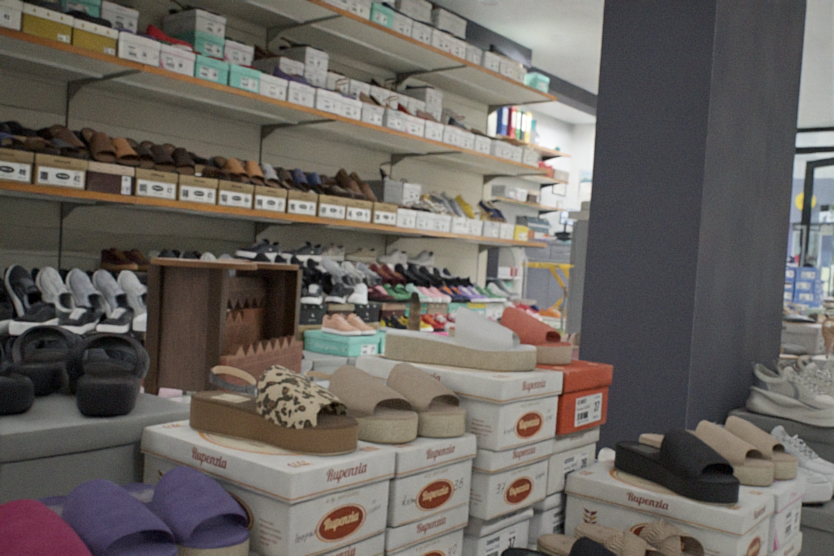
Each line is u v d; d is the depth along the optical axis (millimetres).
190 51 3706
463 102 6475
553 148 9584
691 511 1276
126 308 3262
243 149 4773
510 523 1297
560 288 9135
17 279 3185
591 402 1436
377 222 4770
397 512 1076
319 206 4391
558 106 8908
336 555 996
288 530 923
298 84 4223
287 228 5087
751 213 2075
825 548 1613
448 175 6384
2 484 984
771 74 2130
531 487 1310
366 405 1106
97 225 4079
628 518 1344
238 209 3975
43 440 1016
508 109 8333
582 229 2855
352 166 5514
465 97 6492
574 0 5384
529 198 8560
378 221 4776
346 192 4614
